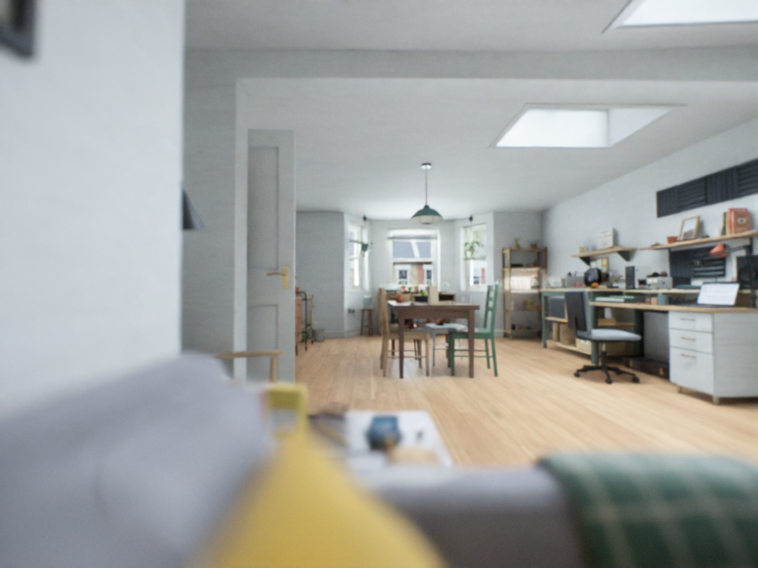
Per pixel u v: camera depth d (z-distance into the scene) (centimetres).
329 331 667.9
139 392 34.9
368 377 366.6
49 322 56.0
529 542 44.8
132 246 76.4
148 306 82.0
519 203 611.3
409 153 386.6
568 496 47.7
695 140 351.8
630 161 410.4
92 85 64.9
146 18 81.1
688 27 188.7
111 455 19.2
